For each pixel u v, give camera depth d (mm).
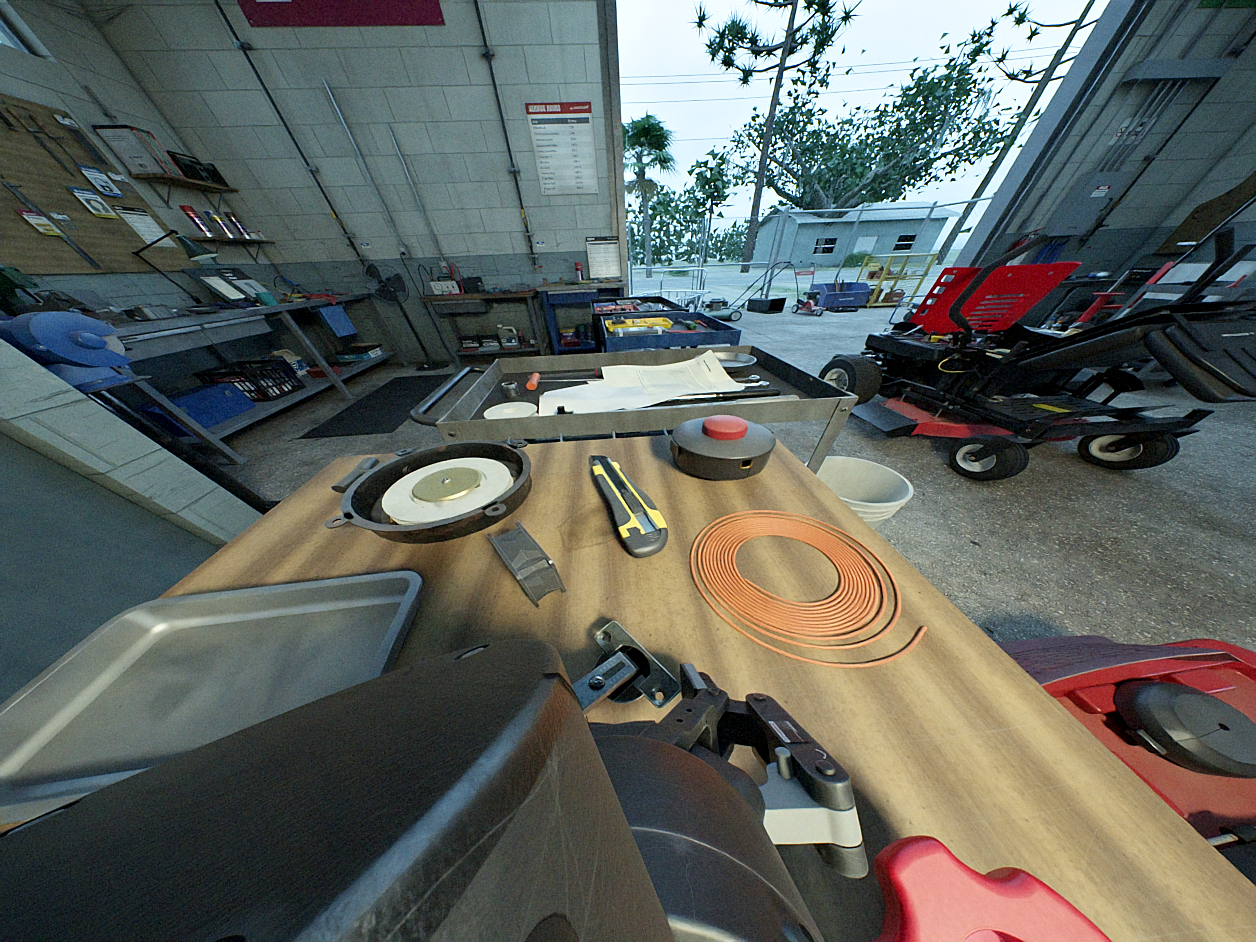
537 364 889
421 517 306
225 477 1277
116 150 2051
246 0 2031
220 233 2569
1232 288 1878
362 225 2866
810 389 669
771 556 278
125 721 188
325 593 243
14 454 746
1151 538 1188
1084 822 145
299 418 2477
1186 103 2720
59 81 1878
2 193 1637
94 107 2004
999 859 137
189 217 2302
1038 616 956
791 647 213
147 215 2174
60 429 782
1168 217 3316
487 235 2988
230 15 2068
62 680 195
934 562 1133
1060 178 3021
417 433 2174
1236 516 1265
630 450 442
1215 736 446
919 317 1773
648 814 59
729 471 351
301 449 2038
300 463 1887
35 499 766
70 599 797
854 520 311
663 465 407
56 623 774
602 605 244
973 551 1167
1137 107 2714
